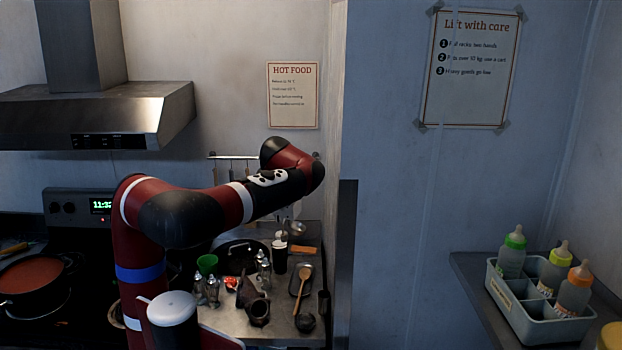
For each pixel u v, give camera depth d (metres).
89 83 1.351
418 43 0.881
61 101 1.256
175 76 1.570
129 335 0.827
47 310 1.327
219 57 1.539
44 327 1.275
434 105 0.932
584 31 0.855
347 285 1.138
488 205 1.033
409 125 0.953
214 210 0.672
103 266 1.630
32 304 1.282
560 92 0.914
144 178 0.728
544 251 1.008
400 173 1.002
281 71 1.549
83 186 1.766
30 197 1.795
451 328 1.198
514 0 0.838
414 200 1.031
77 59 1.319
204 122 1.641
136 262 0.772
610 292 0.793
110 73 1.420
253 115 1.625
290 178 0.849
